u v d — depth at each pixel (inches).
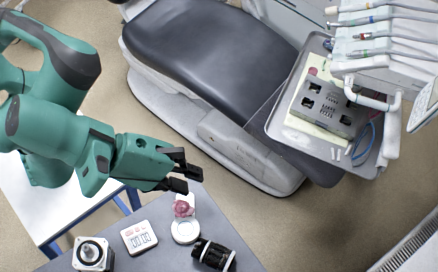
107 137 30.01
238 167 87.16
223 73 77.60
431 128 93.90
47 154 28.80
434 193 85.91
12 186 56.61
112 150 30.64
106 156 29.55
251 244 81.08
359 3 52.09
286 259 79.61
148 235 50.70
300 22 84.90
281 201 85.35
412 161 89.71
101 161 29.16
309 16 82.18
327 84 55.45
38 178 55.19
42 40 30.26
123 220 52.24
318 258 79.62
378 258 79.32
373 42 47.20
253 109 75.85
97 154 29.20
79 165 29.87
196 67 78.00
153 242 50.21
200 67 78.01
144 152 31.20
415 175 88.06
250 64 78.83
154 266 49.53
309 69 57.03
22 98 27.83
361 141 52.69
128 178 32.08
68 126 28.75
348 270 78.32
